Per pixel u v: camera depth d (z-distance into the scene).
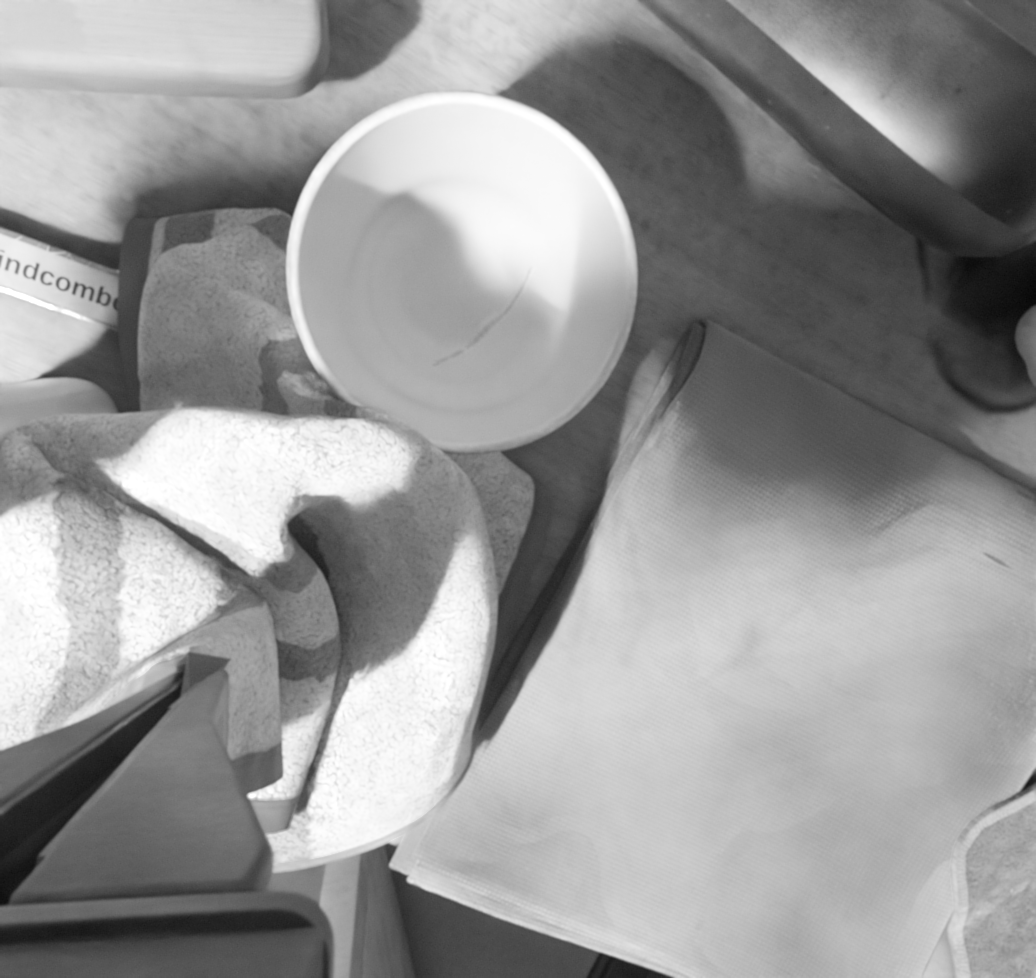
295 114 0.246
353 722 0.227
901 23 0.219
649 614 0.284
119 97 0.240
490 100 0.193
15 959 0.074
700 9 0.226
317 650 0.217
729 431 0.266
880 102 0.224
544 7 0.250
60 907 0.078
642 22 0.254
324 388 0.213
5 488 0.188
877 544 0.285
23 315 0.247
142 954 0.074
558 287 0.235
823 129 0.236
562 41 0.252
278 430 0.178
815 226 0.272
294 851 0.232
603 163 0.260
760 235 0.270
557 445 0.275
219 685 0.146
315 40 0.212
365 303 0.233
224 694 0.149
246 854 0.087
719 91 0.261
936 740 0.306
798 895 0.312
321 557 0.234
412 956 1.318
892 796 0.309
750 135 0.264
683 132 0.261
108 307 0.241
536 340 0.241
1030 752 0.309
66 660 0.193
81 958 0.074
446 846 0.289
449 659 0.220
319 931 0.077
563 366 0.223
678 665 0.289
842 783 0.306
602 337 0.213
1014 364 0.290
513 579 0.278
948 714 0.305
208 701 0.137
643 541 0.277
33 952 0.075
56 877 0.083
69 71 0.208
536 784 0.289
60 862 0.086
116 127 0.241
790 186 0.269
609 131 0.258
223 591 0.197
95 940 0.076
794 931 0.313
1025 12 0.268
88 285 0.240
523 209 0.229
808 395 0.269
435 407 0.226
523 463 0.274
